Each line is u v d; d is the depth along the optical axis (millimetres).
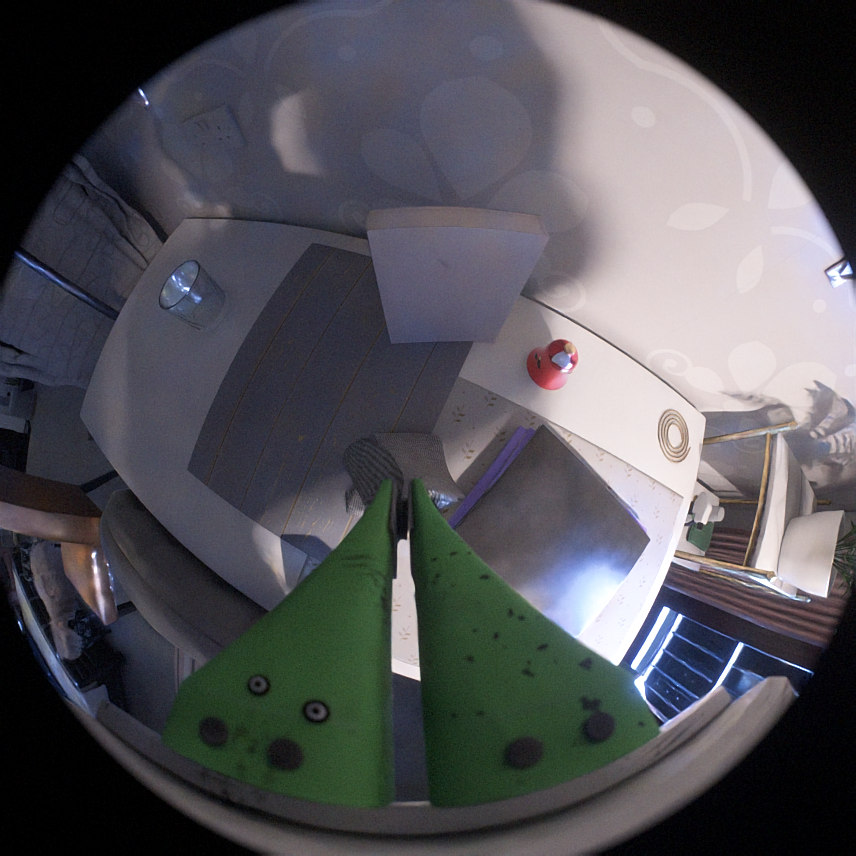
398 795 784
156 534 300
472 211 164
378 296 355
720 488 566
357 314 350
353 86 130
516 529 293
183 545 331
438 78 113
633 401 347
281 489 319
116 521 250
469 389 341
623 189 157
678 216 143
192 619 229
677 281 210
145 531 281
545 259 302
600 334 379
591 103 91
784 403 199
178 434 324
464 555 56
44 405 1032
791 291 94
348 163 246
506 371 346
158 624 210
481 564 54
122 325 348
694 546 542
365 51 85
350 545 58
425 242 176
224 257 366
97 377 332
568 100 98
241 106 138
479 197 251
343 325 348
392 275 213
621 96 70
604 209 191
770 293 121
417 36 68
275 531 312
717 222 116
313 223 390
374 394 337
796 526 172
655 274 224
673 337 287
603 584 285
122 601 898
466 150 193
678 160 93
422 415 335
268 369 338
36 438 980
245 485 318
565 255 279
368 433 331
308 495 319
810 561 115
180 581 257
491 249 183
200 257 368
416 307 266
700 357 279
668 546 319
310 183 293
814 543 118
